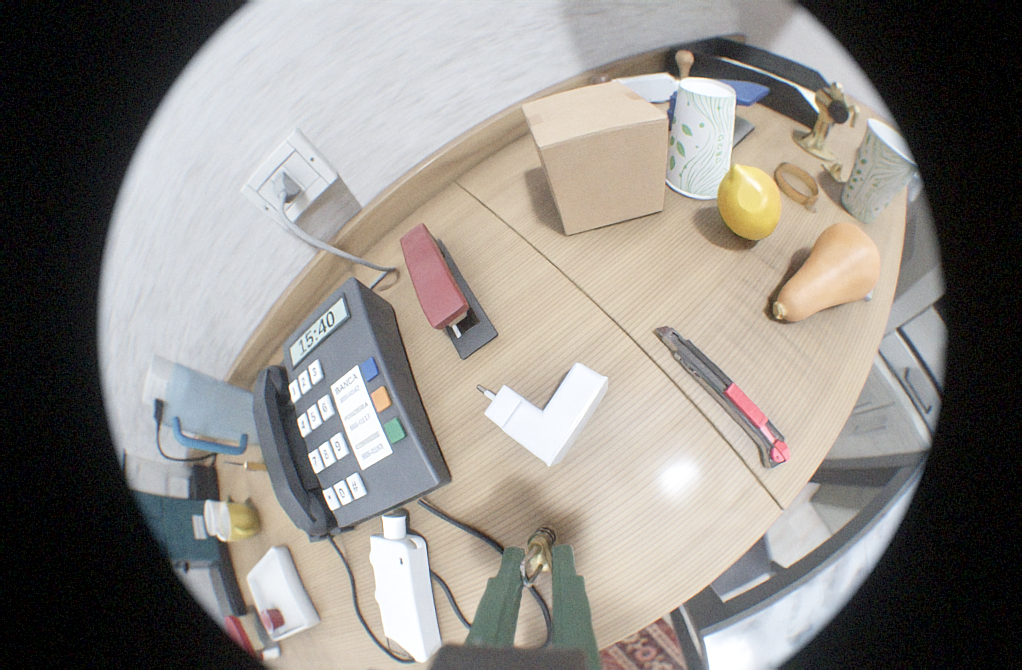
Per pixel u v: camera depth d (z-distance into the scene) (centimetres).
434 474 18.1
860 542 8.9
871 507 11.3
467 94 30.6
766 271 18.6
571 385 16.3
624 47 33.9
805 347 15.1
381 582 14.7
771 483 12.7
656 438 17.0
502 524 17.5
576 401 15.8
